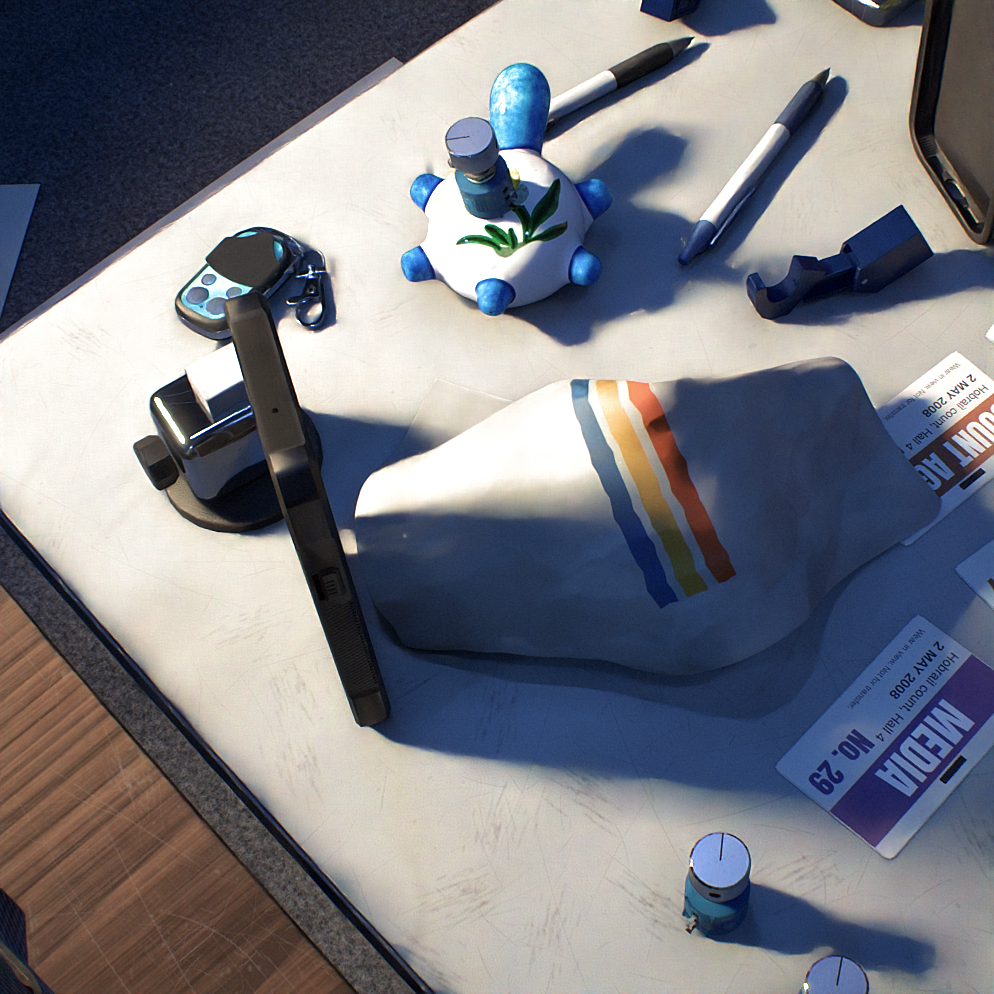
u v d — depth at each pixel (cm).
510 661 63.6
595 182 72.7
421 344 72.4
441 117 80.0
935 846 58.0
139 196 179.2
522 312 72.9
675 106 79.0
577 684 62.8
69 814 57.3
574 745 61.5
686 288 72.8
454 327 72.8
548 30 82.7
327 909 133.5
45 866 56.3
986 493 65.8
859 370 69.6
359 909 58.7
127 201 178.9
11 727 59.4
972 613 62.9
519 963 57.1
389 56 187.7
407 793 61.0
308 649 64.7
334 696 63.5
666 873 58.4
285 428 50.0
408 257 71.6
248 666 64.5
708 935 56.9
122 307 75.2
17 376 73.5
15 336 74.8
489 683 63.2
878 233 70.2
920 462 66.7
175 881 55.7
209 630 65.5
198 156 181.7
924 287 71.7
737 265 73.3
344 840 60.2
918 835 58.3
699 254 73.8
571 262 70.8
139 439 71.0
